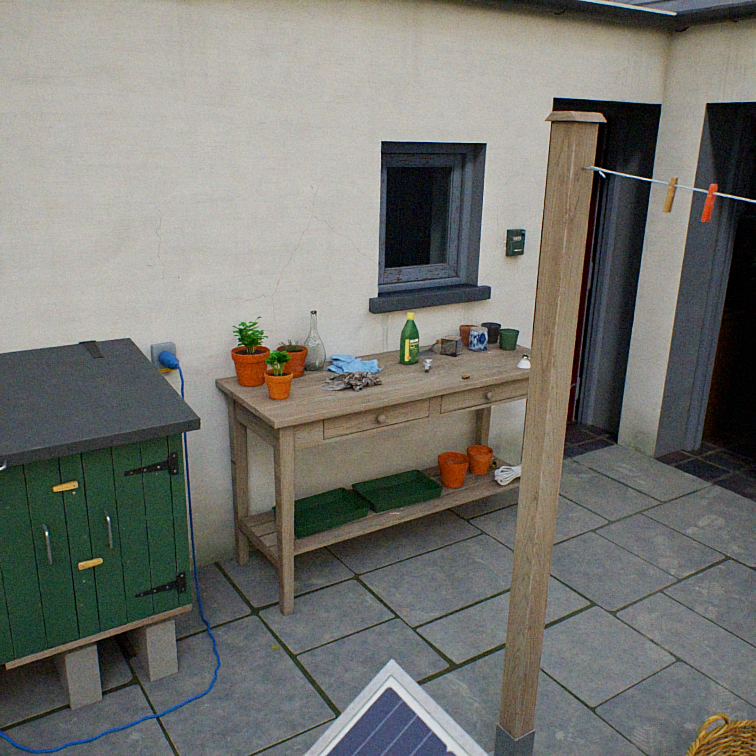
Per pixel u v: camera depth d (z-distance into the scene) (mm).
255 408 2778
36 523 2175
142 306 2843
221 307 3023
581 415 5066
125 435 2173
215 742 2348
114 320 2803
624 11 3610
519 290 3906
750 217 8069
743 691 2616
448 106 3357
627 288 4649
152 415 2275
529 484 1974
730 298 6467
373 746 1130
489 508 3872
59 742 2335
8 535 2140
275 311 3159
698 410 4584
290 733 2389
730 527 3734
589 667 2719
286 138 2981
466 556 3423
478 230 3681
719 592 3191
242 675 2640
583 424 5048
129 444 2265
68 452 2098
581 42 3684
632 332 4521
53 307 2670
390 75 3154
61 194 2584
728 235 4261
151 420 2245
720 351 4713
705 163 4044
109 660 2701
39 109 2478
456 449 3970
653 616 3019
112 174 2658
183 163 2783
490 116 3498
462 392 3165
